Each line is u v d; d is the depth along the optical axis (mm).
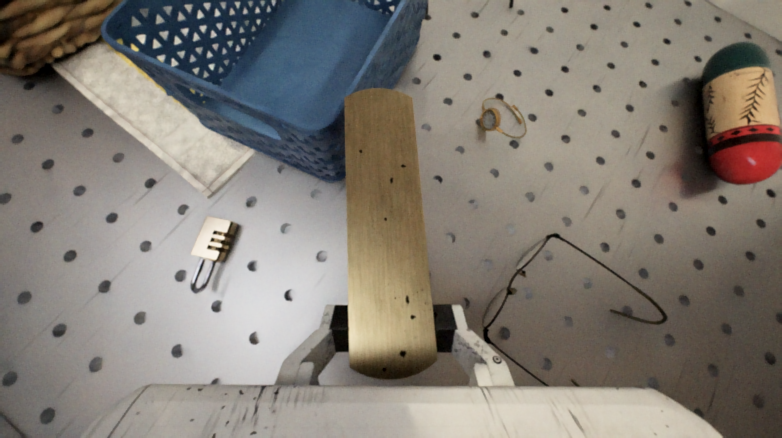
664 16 419
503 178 328
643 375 279
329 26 358
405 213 144
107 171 299
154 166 304
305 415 87
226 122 262
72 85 323
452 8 395
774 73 402
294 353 115
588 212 323
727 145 320
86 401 243
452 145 335
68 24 301
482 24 390
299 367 109
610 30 404
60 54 314
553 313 289
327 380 259
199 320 266
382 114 159
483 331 258
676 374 281
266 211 298
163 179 300
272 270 282
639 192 335
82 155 302
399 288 134
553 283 298
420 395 92
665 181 341
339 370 262
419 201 146
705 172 349
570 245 282
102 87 320
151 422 86
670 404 88
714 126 339
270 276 281
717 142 331
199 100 307
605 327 289
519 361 275
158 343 258
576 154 343
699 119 371
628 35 403
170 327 262
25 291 263
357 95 161
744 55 336
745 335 297
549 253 310
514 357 275
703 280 310
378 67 248
